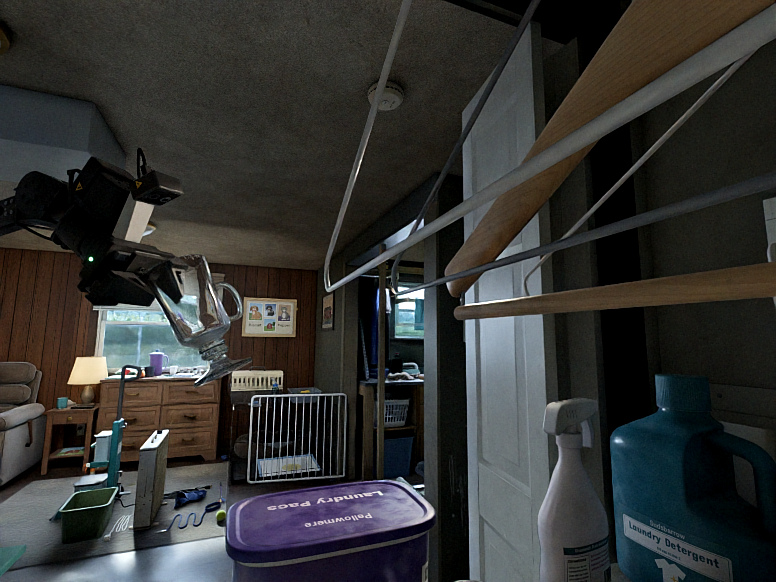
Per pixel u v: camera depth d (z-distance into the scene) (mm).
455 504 1848
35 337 3910
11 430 3159
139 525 2473
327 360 4218
